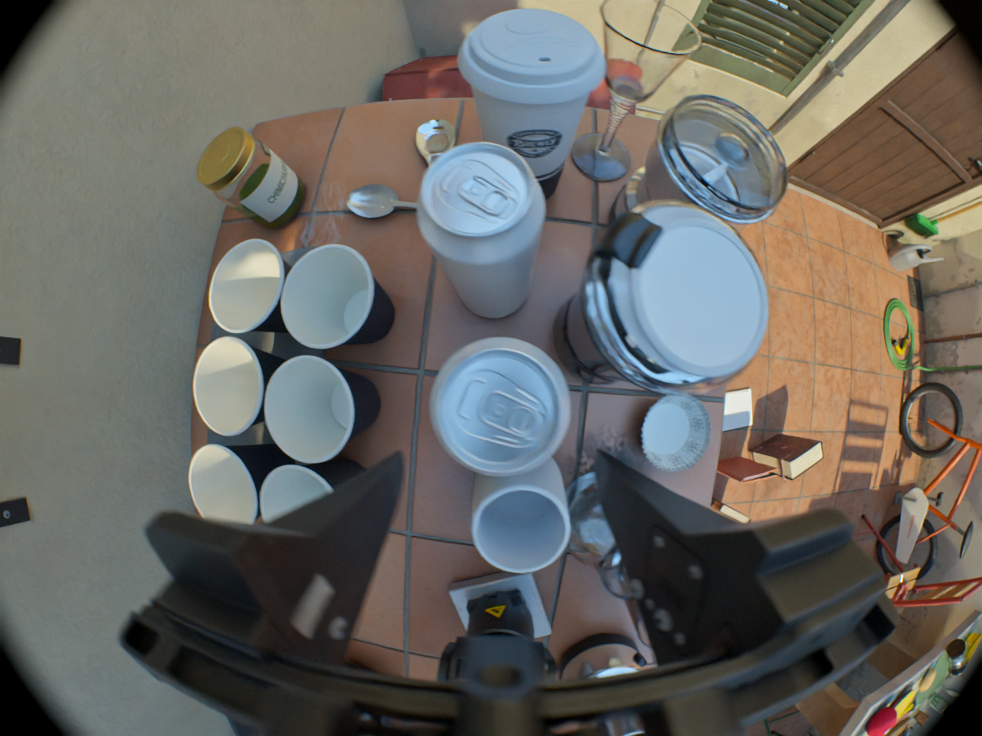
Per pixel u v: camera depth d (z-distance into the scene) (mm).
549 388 145
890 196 874
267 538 51
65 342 157
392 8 597
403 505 308
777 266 1145
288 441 235
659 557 73
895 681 344
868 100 516
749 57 624
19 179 77
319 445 255
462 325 315
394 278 321
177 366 306
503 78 157
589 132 322
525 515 296
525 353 140
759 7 458
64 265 145
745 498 1101
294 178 302
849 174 906
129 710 119
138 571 215
